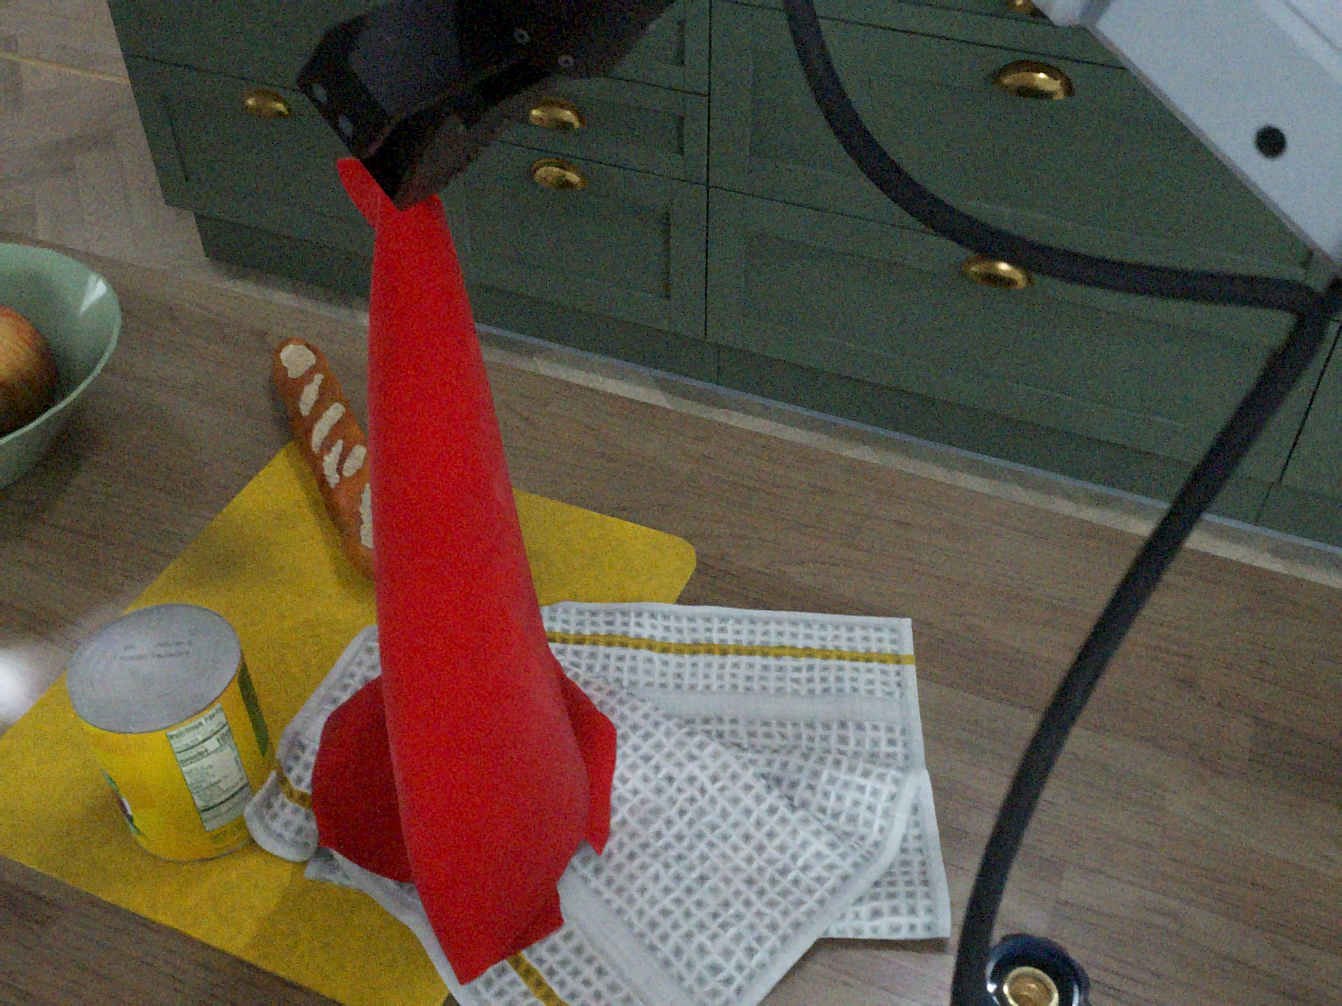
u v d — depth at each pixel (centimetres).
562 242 225.6
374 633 74.2
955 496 85.3
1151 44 26.0
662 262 219.8
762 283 214.5
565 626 75.9
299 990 61.4
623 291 225.9
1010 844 26.9
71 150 304.6
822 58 27.5
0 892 65.1
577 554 81.2
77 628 77.5
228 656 62.2
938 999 61.0
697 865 64.6
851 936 62.6
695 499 85.2
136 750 59.9
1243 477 208.3
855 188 196.3
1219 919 63.8
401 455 50.5
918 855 65.8
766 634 76.5
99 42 345.5
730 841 65.4
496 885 59.7
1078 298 193.1
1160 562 25.7
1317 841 66.9
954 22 175.3
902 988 61.4
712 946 62.1
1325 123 24.3
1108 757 70.6
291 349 92.9
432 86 34.3
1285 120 24.8
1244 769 70.0
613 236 220.5
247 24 223.2
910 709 72.5
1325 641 76.4
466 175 224.8
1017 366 205.2
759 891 63.7
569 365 245.8
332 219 242.6
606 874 64.4
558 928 62.3
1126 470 216.1
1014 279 192.9
